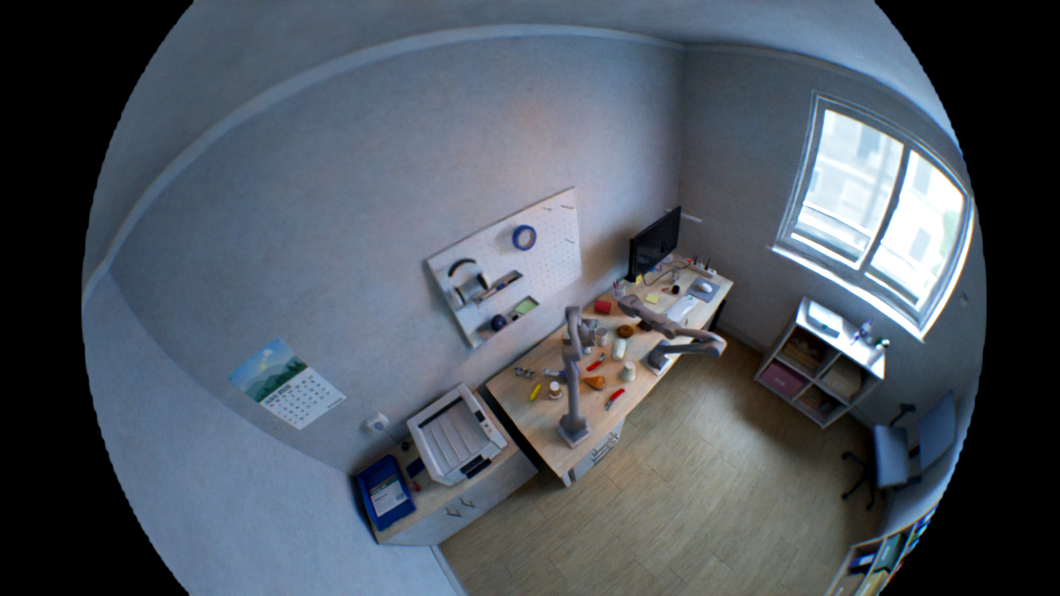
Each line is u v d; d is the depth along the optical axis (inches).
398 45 20.36
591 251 61.48
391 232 32.19
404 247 34.33
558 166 43.82
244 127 15.00
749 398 66.94
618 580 42.11
